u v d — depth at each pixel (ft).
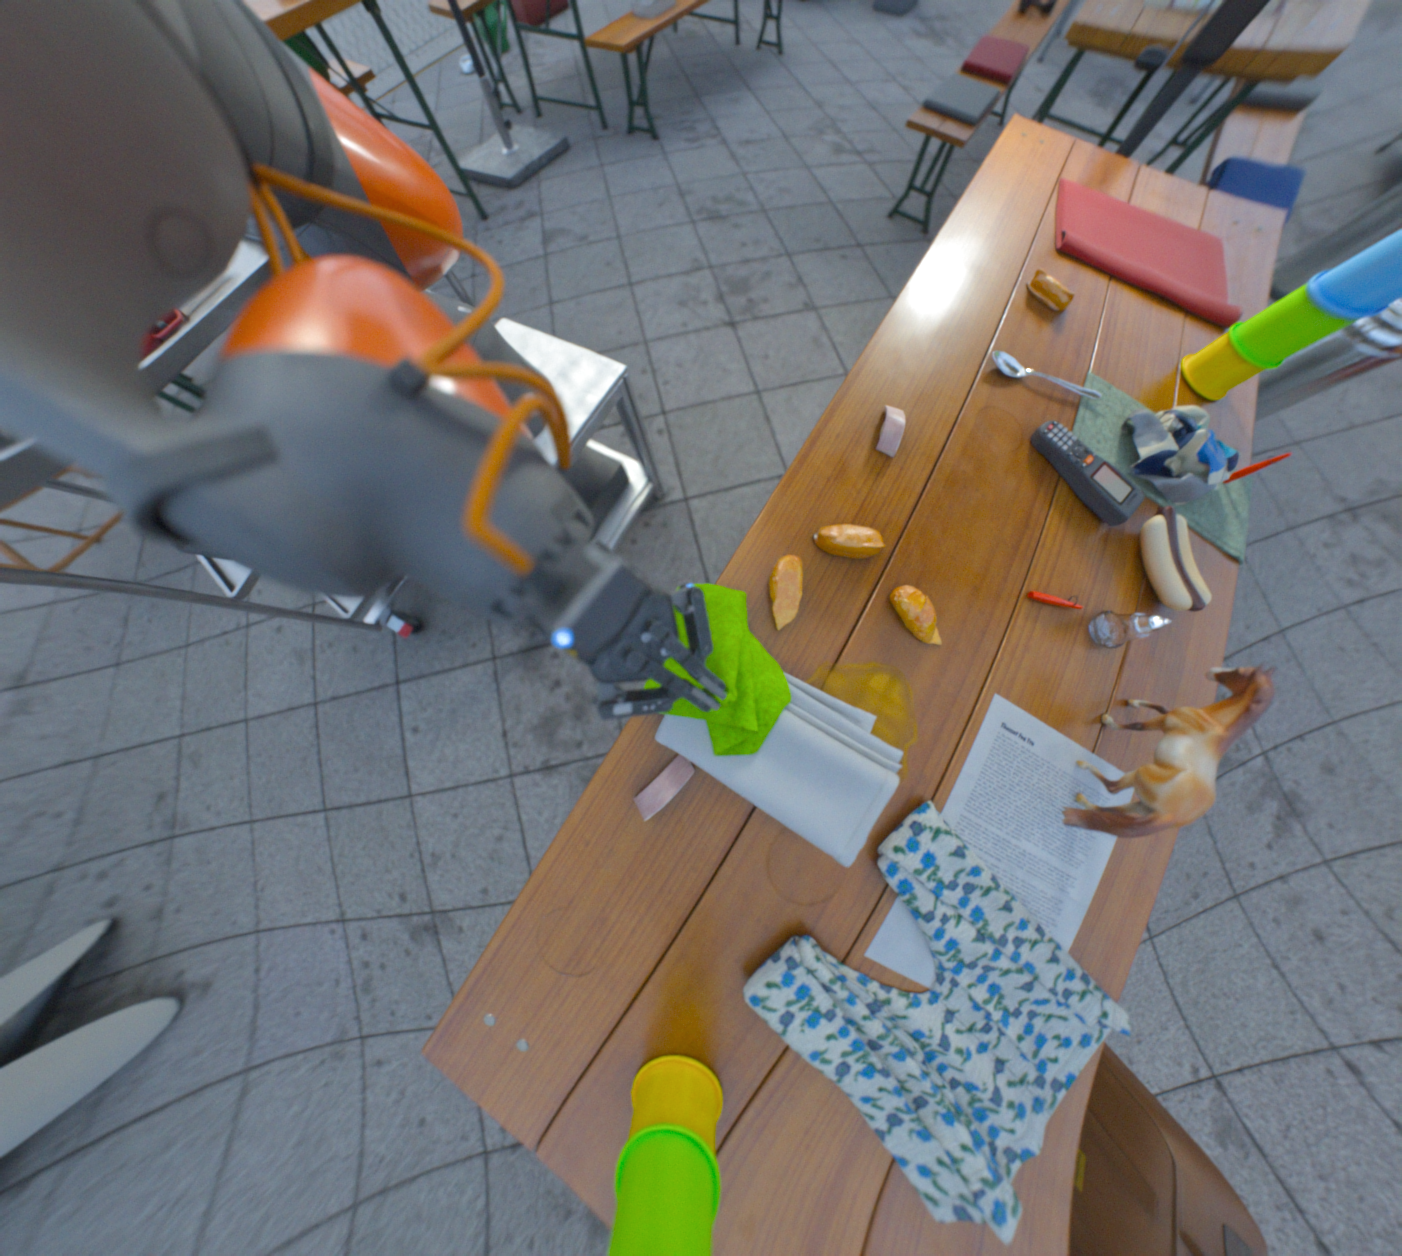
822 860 1.181
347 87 4.499
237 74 0.654
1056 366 1.664
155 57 0.344
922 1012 1.018
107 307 0.334
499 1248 2.518
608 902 1.155
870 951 1.104
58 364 0.278
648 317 4.928
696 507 4.226
